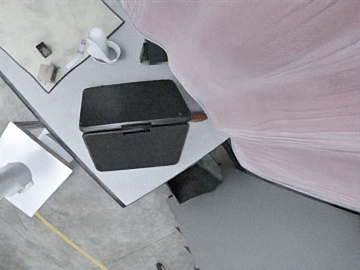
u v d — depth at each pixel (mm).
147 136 364
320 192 107
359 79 64
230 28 71
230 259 592
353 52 59
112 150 401
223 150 1222
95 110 366
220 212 821
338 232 512
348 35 54
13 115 1252
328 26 54
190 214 973
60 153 1049
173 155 425
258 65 72
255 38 66
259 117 104
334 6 51
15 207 1493
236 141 167
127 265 1607
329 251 489
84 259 1619
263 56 68
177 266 1576
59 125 471
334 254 482
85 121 351
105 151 404
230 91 112
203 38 87
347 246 485
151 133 357
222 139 451
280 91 84
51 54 416
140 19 130
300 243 525
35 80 437
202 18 86
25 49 415
